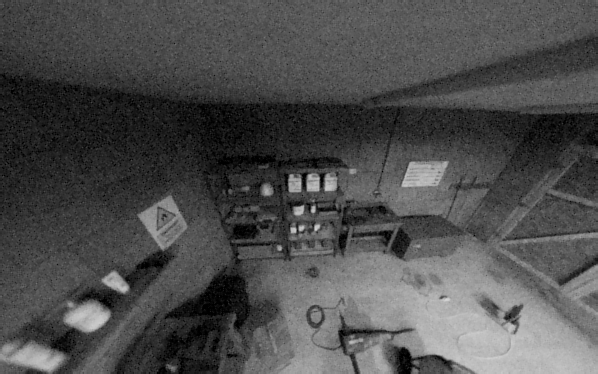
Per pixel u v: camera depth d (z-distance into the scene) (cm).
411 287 207.6
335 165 180.1
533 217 222.4
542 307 180.8
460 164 238.8
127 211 89.8
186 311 133.5
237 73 57.2
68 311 59.4
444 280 215.9
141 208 98.5
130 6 22.0
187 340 97.3
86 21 25.0
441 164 233.4
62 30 27.2
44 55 37.3
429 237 220.2
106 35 29.4
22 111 54.1
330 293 201.7
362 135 202.0
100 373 73.1
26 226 54.5
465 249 268.5
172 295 119.7
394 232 234.5
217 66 49.1
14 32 27.3
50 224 60.2
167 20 25.5
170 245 120.4
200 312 152.4
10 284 50.7
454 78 55.6
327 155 212.0
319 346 151.7
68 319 57.6
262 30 29.1
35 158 57.0
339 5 22.4
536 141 213.0
